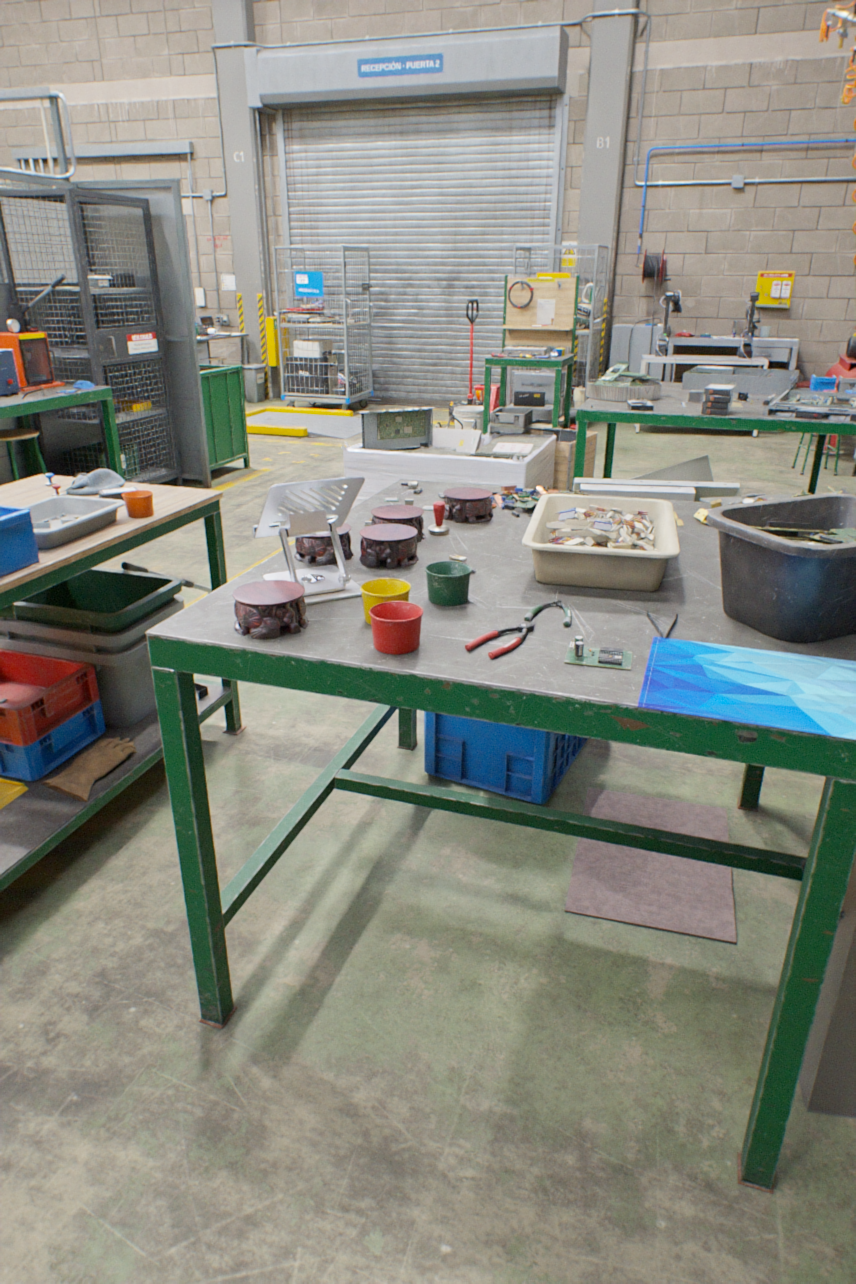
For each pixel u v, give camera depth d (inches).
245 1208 55.41
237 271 388.30
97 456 214.33
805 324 332.22
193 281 405.75
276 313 356.69
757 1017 69.83
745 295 334.87
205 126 376.27
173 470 235.83
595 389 164.31
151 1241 53.53
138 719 100.76
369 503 86.33
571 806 97.31
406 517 72.49
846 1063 59.63
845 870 45.96
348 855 88.92
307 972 74.04
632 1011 70.31
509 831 92.88
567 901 82.28
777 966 74.98
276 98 346.09
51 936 77.93
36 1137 59.90
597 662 50.90
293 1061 65.70
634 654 52.30
